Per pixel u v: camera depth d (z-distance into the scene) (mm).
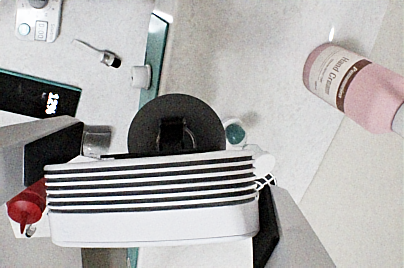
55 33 342
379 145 301
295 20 241
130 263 422
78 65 399
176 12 203
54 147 85
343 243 347
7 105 376
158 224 74
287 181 380
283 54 257
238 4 214
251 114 285
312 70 260
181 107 183
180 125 171
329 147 378
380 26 284
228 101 265
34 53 362
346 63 228
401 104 188
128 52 417
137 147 188
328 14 249
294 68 272
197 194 74
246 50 241
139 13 390
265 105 285
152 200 75
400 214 270
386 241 284
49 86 388
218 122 185
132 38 407
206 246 399
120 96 453
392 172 283
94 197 75
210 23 215
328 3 242
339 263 350
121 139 500
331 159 375
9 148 65
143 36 412
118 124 481
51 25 334
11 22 326
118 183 75
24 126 78
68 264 987
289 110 302
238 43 234
